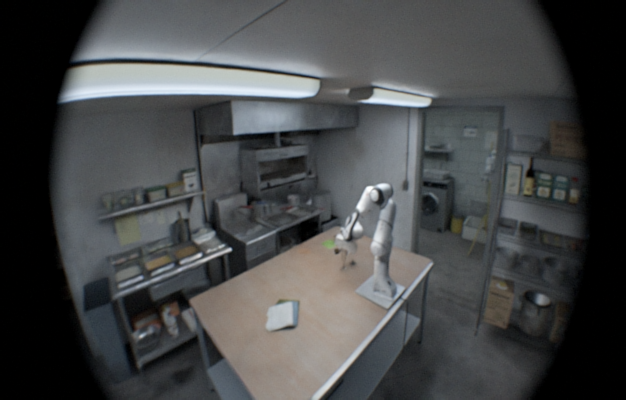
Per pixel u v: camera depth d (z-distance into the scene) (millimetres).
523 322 2184
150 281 1987
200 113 2741
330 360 1355
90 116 2027
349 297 1861
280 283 2057
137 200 2273
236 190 3327
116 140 2237
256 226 3005
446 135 5123
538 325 2054
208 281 2956
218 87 926
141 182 2464
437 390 1985
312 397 1157
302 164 3658
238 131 2256
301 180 3615
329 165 4219
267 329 1574
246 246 2567
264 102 2421
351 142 3805
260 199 3442
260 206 3352
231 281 2098
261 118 2419
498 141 2410
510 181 2074
